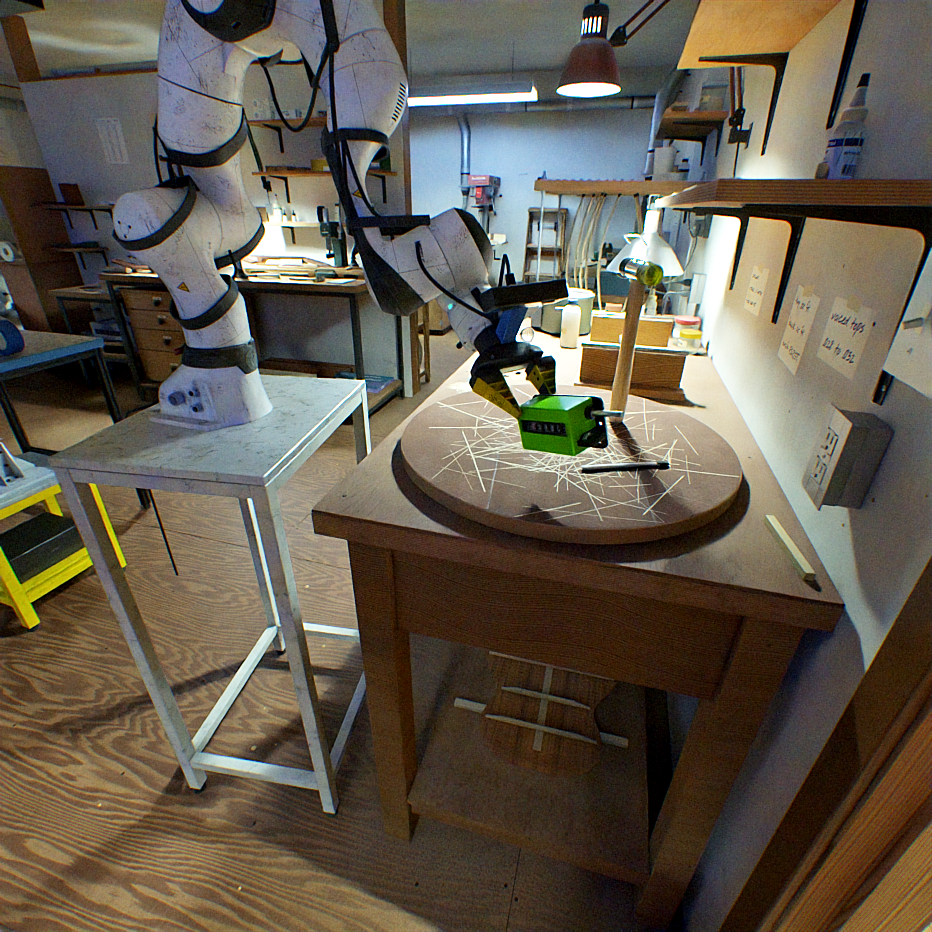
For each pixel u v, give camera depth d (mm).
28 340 1970
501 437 918
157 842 1121
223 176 762
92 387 3915
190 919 1000
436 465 811
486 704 1244
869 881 538
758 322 1100
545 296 657
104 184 3714
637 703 1248
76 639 1645
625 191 2027
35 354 1791
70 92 3467
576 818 1007
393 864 1090
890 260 593
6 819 1158
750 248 1253
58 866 1077
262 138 3239
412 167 5410
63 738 1338
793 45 1093
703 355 1536
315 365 3670
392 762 993
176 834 1136
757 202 457
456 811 1018
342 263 3153
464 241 666
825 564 648
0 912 1001
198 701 1446
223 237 811
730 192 450
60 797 1204
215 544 2123
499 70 4709
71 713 1404
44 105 3566
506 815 1012
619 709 1233
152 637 1659
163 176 3552
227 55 663
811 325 803
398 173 3103
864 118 678
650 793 1229
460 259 676
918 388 432
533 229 5349
